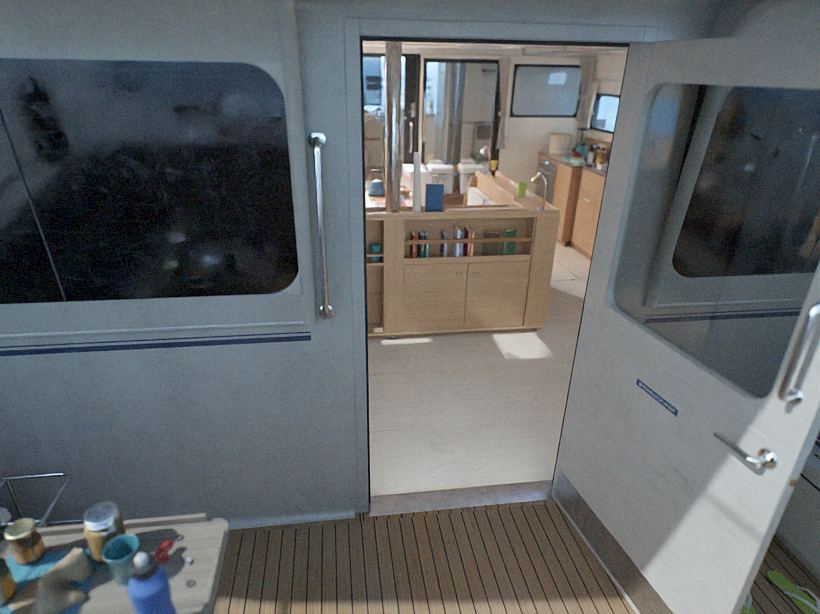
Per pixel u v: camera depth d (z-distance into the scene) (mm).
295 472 2185
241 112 1501
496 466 2612
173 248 1680
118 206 1589
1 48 1341
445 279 3652
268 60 1439
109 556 1212
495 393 3201
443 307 3743
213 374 1939
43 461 1995
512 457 2675
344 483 2247
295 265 1768
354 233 1780
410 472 2563
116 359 1860
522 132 6240
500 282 3722
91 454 2011
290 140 1547
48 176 1518
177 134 1508
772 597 1976
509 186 4382
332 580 2012
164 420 1993
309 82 1570
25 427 1924
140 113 1467
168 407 1971
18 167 1492
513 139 6260
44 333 1765
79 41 1355
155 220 1626
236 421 2039
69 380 1869
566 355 3643
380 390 3210
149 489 2118
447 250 3740
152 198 1590
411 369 3440
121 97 1440
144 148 1515
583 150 6062
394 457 2660
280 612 1891
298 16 1494
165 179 1567
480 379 3343
